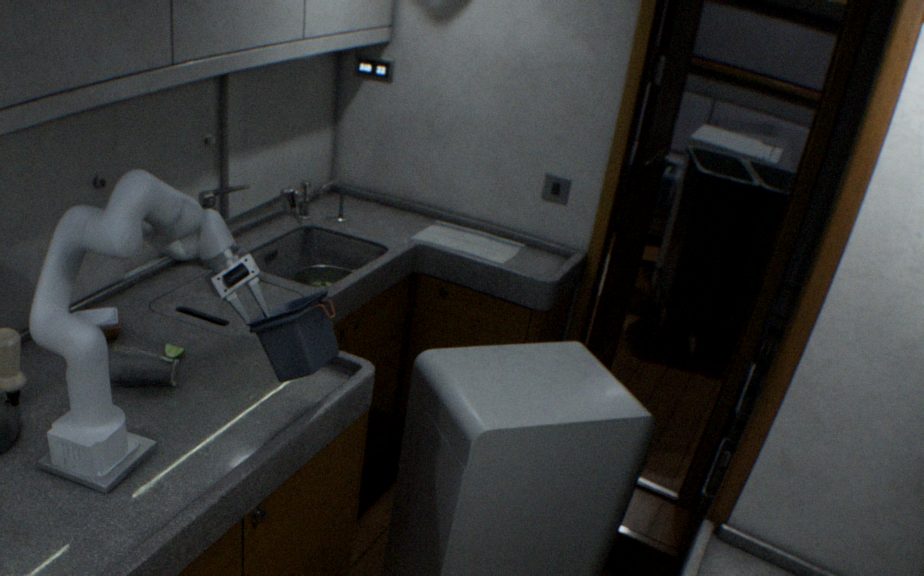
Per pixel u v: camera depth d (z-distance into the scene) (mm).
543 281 2263
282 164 2546
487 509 1985
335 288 2147
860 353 1151
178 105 2061
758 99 4279
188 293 2173
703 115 4470
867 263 1067
